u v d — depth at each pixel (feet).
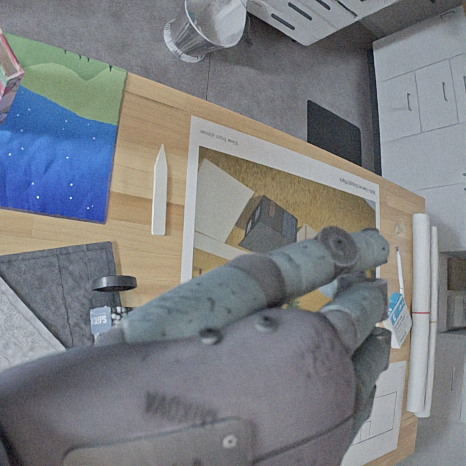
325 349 0.314
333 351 0.319
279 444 0.277
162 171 1.982
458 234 6.939
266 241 2.419
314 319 0.333
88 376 0.243
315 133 7.536
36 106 1.602
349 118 8.494
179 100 2.092
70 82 1.706
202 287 0.331
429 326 3.573
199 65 5.936
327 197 2.844
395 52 8.449
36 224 1.586
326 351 0.313
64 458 0.207
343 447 0.329
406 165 8.036
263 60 6.871
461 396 6.384
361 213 3.121
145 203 1.926
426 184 7.609
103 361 0.256
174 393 0.250
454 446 6.266
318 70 7.928
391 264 3.389
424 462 6.663
